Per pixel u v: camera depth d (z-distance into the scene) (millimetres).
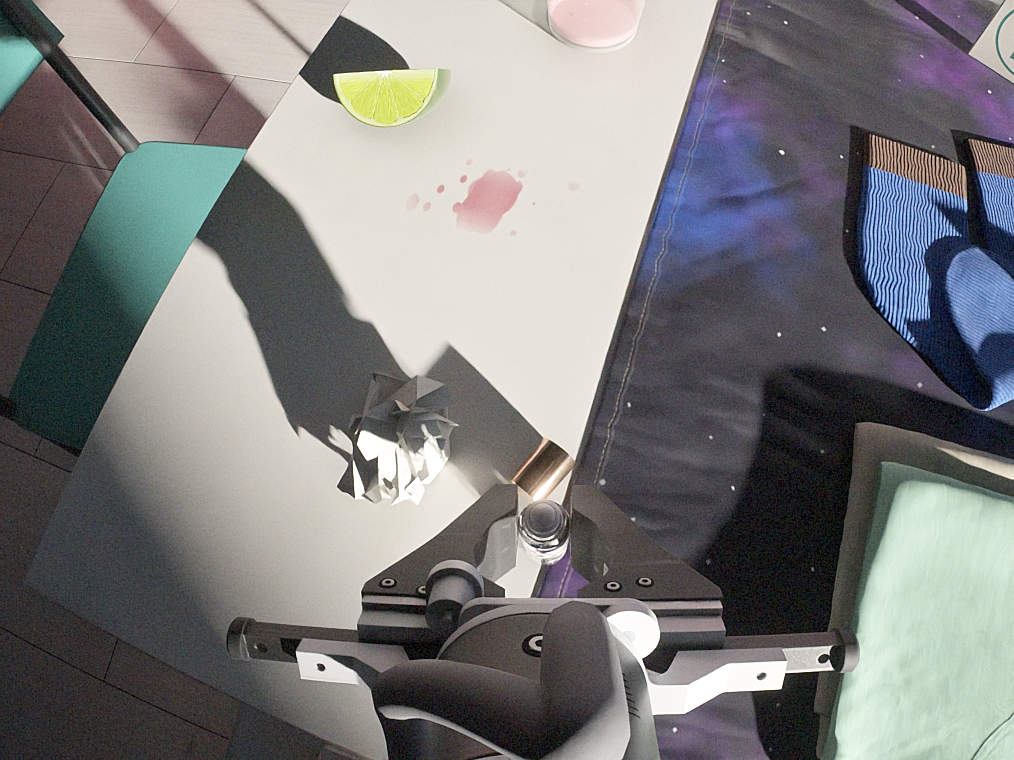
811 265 357
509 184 377
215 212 375
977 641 271
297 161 386
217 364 342
